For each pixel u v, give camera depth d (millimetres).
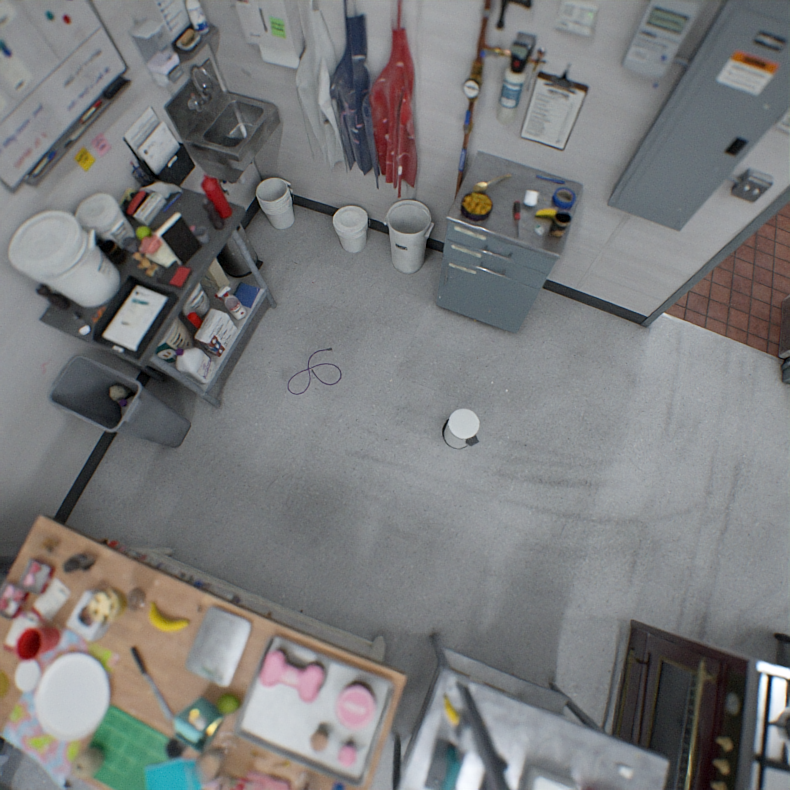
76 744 1217
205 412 2537
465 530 2333
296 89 2007
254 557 2273
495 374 2634
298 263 2887
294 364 2643
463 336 2716
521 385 2612
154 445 2467
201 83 2081
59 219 1524
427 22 1589
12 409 1783
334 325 2733
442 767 1236
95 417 2074
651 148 1587
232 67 2127
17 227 1531
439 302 2640
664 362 2674
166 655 1311
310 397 2574
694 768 1429
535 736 1266
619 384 2621
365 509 2365
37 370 1840
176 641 1326
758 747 1247
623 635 2157
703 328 2759
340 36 1771
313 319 2746
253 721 1254
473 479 2424
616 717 2012
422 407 2560
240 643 1313
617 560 2282
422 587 2235
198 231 1844
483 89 1762
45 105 1442
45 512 2155
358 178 2574
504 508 2373
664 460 2466
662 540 2317
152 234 1884
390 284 2836
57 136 1529
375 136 2149
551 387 2610
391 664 2111
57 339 1885
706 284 2877
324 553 2286
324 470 2433
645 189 1757
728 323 2777
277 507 2362
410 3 1545
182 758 1212
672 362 2675
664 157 1595
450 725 1276
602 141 1762
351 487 2403
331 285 2831
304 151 2527
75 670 1278
